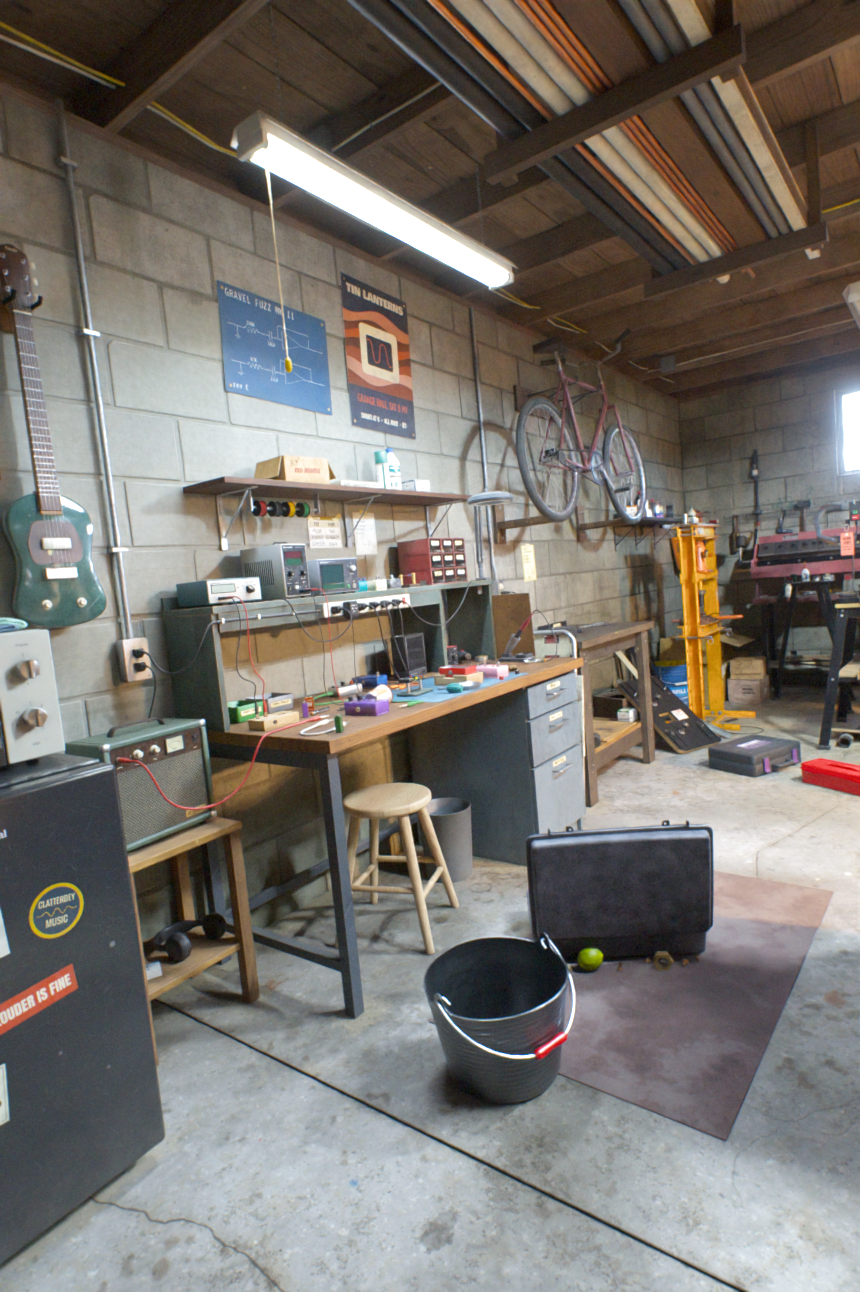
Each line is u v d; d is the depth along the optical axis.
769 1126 1.399
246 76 2.081
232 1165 1.427
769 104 2.441
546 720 2.765
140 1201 1.360
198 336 2.276
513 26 1.481
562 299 3.813
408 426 3.130
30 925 1.254
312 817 2.631
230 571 2.357
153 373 2.146
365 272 2.928
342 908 1.848
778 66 2.071
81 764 1.397
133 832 1.789
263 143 1.703
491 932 2.265
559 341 3.528
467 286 3.460
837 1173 1.280
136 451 2.096
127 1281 1.200
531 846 1.930
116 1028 1.376
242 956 1.982
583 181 2.144
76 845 1.321
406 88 2.126
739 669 5.381
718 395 5.964
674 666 5.131
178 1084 1.683
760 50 2.093
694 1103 1.472
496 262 2.557
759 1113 1.433
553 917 1.969
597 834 1.923
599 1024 1.755
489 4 1.422
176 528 2.198
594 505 4.714
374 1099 1.574
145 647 2.053
